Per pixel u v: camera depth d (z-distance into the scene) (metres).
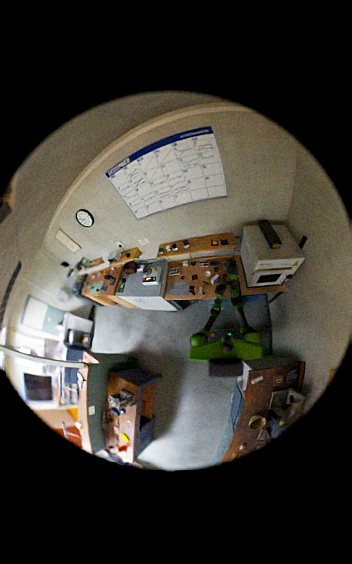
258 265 0.772
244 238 0.997
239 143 0.339
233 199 0.799
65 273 2.464
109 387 1.112
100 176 0.672
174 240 1.414
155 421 1.133
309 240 0.474
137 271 1.872
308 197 0.310
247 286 1.109
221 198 0.825
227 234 1.153
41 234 1.057
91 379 0.959
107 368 1.264
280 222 0.809
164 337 2.049
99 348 2.456
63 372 1.422
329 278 0.295
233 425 0.515
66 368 1.558
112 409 0.790
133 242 1.517
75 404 1.341
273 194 0.596
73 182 0.649
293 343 0.674
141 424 0.889
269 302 1.369
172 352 1.848
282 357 0.809
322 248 0.337
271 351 1.126
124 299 1.948
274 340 1.134
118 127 0.233
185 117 0.241
